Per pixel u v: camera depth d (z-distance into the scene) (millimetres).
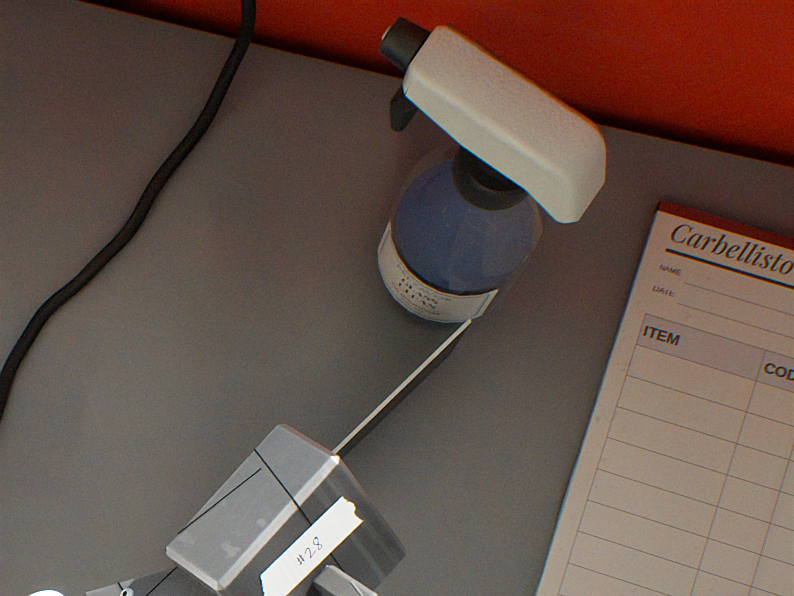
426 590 904
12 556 908
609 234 927
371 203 931
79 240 930
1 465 915
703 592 896
